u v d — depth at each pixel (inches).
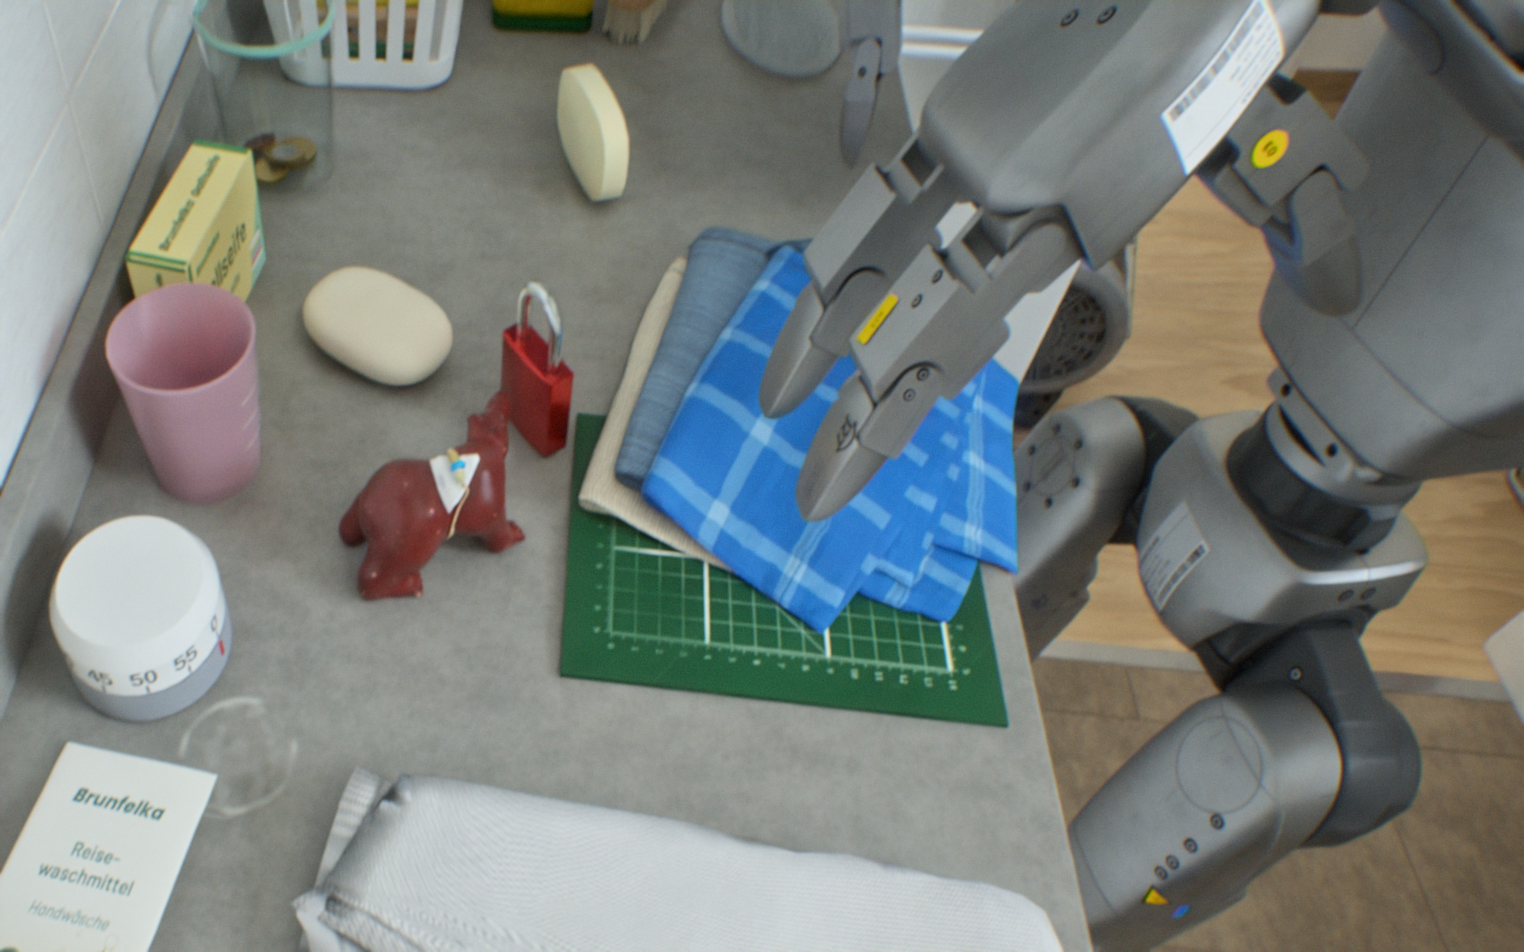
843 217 14.45
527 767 16.42
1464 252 20.38
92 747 16.48
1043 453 32.69
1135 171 11.13
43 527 17.60
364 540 18.41
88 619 15.78
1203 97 10.85
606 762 16.49
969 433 19.82
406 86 25.78
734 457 18.33
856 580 17.96
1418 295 21.34
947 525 18.56
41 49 17.39
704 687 17.07
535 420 19.34
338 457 19.67
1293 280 13.45
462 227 23.20
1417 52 11.97
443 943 14.28
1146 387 73.26
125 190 21.27
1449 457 22.10
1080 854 31.20
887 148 24.99
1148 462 30.91
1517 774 58.06
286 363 20.93
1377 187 21.90
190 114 23.07
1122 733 59.01
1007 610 18.10
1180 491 28.18
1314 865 55.10
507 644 17.59
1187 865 27.95
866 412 12.99
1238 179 12.48
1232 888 28.21
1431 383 21.47
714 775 16.40
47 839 15.36
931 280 12.33
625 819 14.87
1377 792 25.99
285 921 15.10
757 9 28.15
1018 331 42.64
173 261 18.99
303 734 16.66
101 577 16.16
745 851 14.73
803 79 26.45
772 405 15.47
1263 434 26.31
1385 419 22.51
